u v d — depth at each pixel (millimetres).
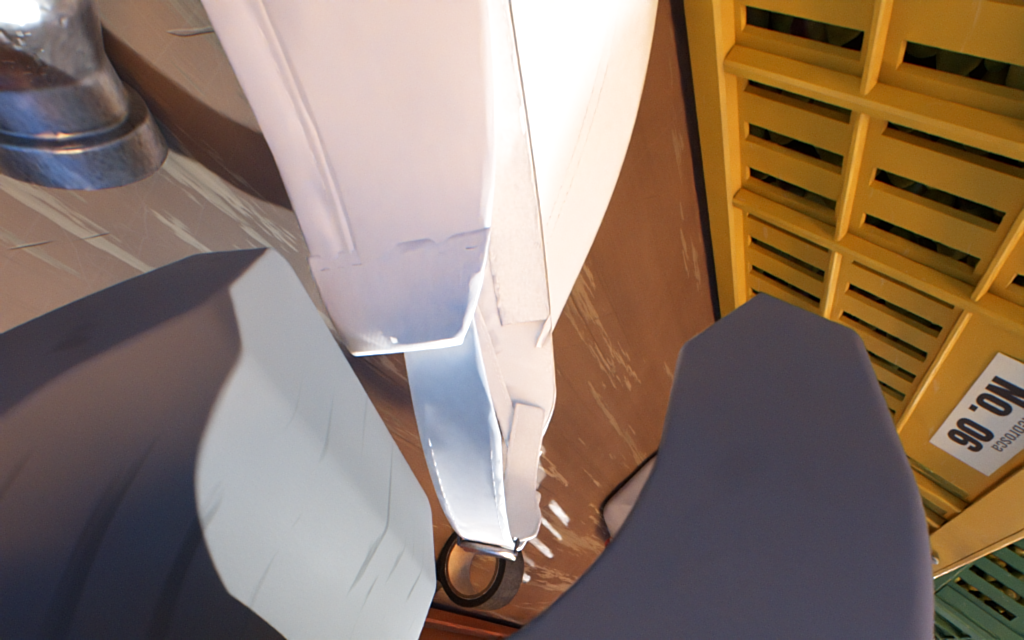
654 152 216
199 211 137
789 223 217
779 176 209
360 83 55
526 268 199
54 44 84
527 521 198
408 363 79
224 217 141
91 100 94
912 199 174
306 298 65
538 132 162
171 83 118
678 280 287
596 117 173
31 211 118
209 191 135
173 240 138
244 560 56
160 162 107
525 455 224
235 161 134
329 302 70
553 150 170
